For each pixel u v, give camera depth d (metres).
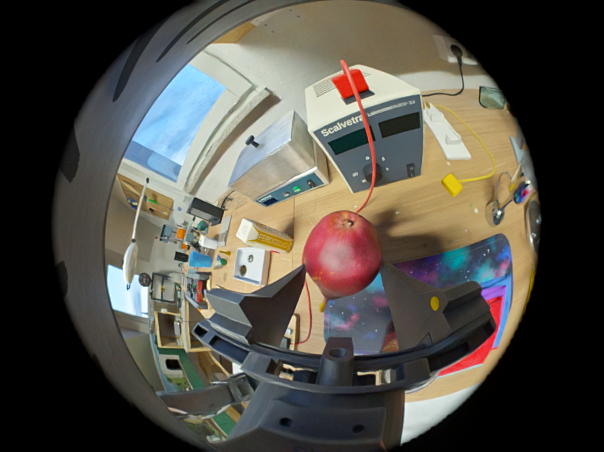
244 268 0.347
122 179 0.412
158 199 0.718
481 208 0.073
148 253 1.165
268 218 0.362
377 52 0.109
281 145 0.186
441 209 0.126
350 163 0.159
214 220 0.620
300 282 0.108
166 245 1.452
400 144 0.115
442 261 0.109
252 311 0.058
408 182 0.171
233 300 0.053
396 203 0.178
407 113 0.077
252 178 0.255
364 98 0.086
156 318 0.766
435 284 0.107
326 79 0.158
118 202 0.630
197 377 0.522
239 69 0.202
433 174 0.142
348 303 0.176
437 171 0.137
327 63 0.176
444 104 0.111
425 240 0.135
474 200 0.084
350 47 0.119
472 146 0.078
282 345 0.189
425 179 0.151
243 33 0.077
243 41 0.105
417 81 0.134
